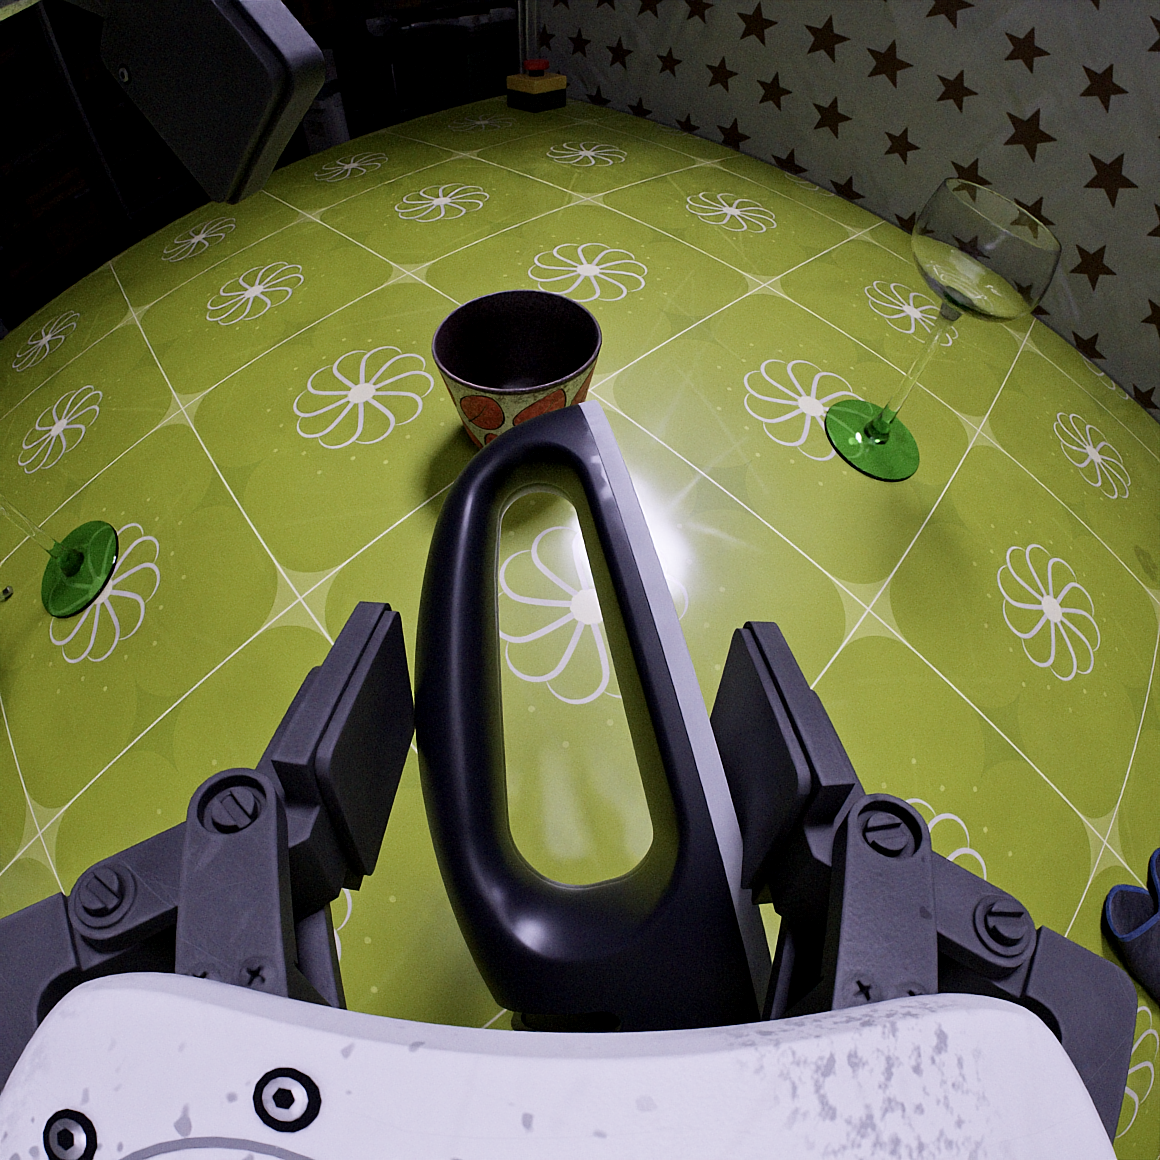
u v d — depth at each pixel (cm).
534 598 27.7
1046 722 24.6
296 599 27.2
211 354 37.1
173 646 25.5
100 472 31.4
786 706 7.6
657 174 53.7
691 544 29.4
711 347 37.5
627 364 36.2
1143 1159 9.9
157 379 36.0
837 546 29.7
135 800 21.4
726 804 8.3
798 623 27.4
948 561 29.6
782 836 6.9
